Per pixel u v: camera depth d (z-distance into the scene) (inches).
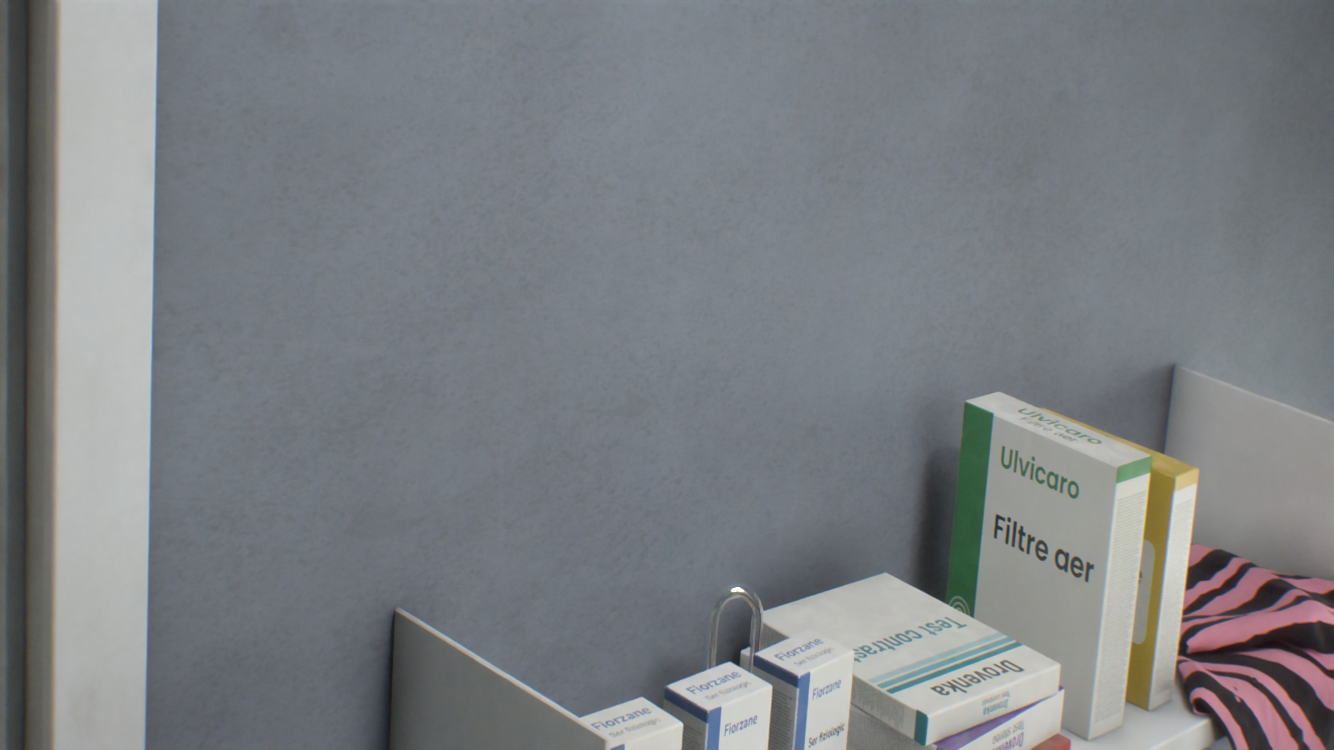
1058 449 67.80
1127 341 79.99
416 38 54.00
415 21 53.88
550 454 60.02
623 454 62.09
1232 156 82.81
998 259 73.27
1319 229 88.75
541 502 60.12
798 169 65.15
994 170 72.16
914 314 70.54
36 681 50.44
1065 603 68.17
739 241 63.89
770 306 65.42
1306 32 85.01
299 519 54.24
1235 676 72.25
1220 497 81.72
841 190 66.75
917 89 68.47
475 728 55.13
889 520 71.68
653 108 60.33
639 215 60.73
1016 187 73.23
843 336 68.16
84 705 50.19
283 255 52.38
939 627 66.54
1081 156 75.62
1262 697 72.02
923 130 69.07
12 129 47.96
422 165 54.90
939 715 61.51
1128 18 76.07
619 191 60.00
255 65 50.80
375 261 54.41
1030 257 74.58
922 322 70.93
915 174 69.20
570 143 58.36
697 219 62.44
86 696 50.18
